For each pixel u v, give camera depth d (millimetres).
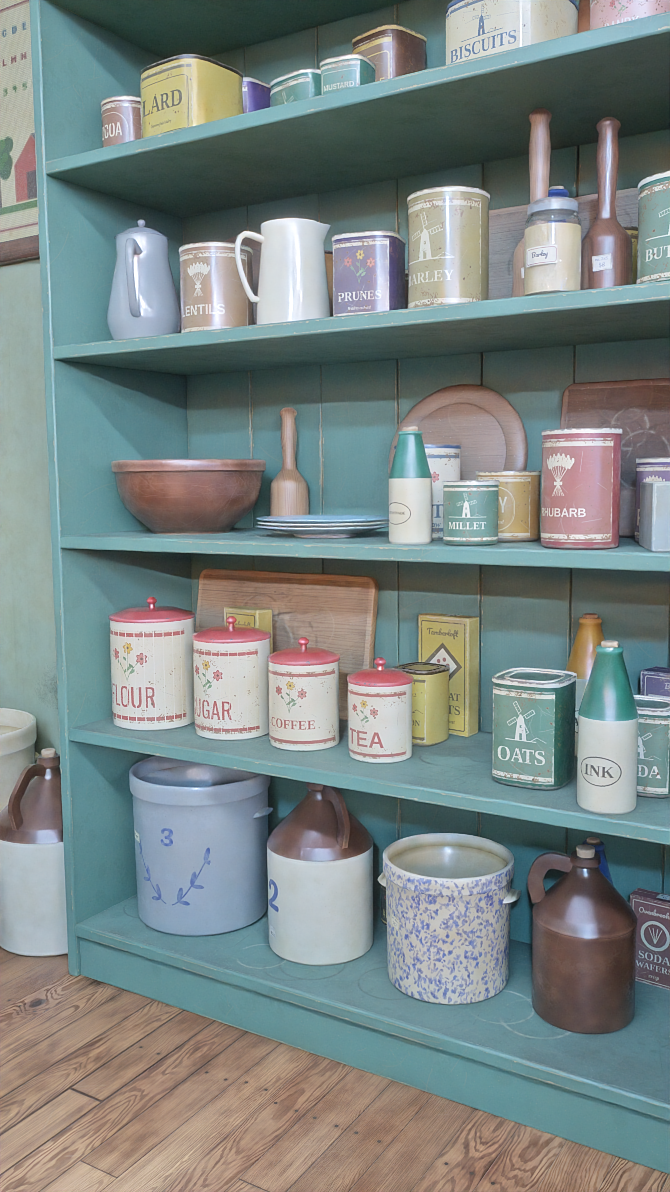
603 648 1329
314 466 1902
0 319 2353
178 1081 1544
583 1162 1353
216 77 1639
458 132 1522
